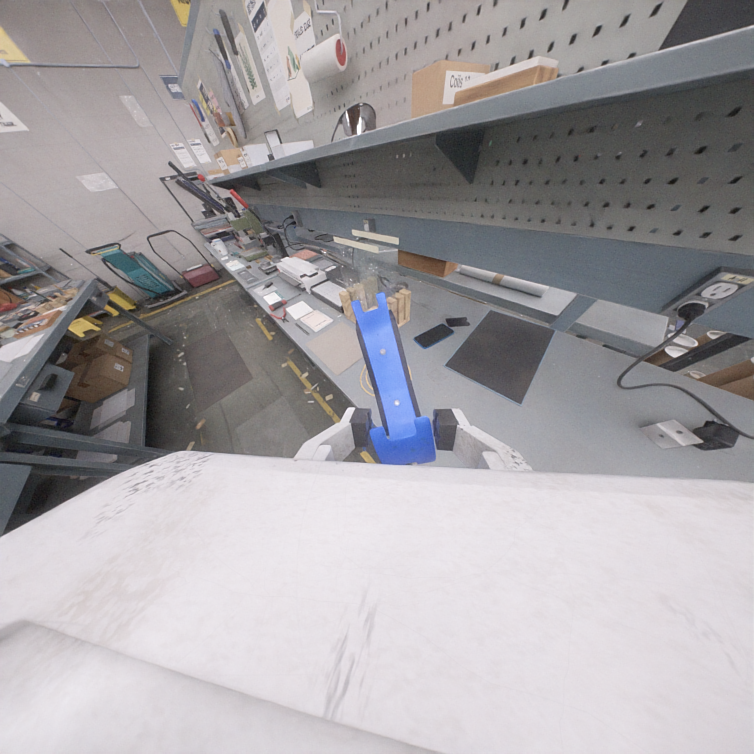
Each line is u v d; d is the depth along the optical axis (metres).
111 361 1.671
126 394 1.580
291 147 0.777
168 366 2.151
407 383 0.200
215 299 3.208
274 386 1.751
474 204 0.564
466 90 0.320
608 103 0.296
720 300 0.339
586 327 0.612
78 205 2.726
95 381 1.499
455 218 0.628
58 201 2.608
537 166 0.429
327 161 0.877
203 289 3.590
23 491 1.125
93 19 2.139
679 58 0.174
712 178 0.299
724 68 0.164
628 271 0.424
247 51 0.816
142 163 2.886
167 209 3.305
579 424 0.413
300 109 0.804
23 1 1.890
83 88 2.311
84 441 0.918
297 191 1.213
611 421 0.409
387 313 0.174
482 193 0.534
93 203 2.797
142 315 3.167
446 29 0.401
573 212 0.431
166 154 2.983
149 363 2.231
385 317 0.177
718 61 0.164
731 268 0.326
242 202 0.964
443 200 0.620
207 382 1.885
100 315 3.412
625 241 0.402
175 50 2.558
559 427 0.414
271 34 0.690
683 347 0.662
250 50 0.804
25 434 0.769
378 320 0.178
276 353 2.058
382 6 0.447
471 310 0.726
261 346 2.174
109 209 2.917
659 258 0.382
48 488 1.359
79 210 2.753
